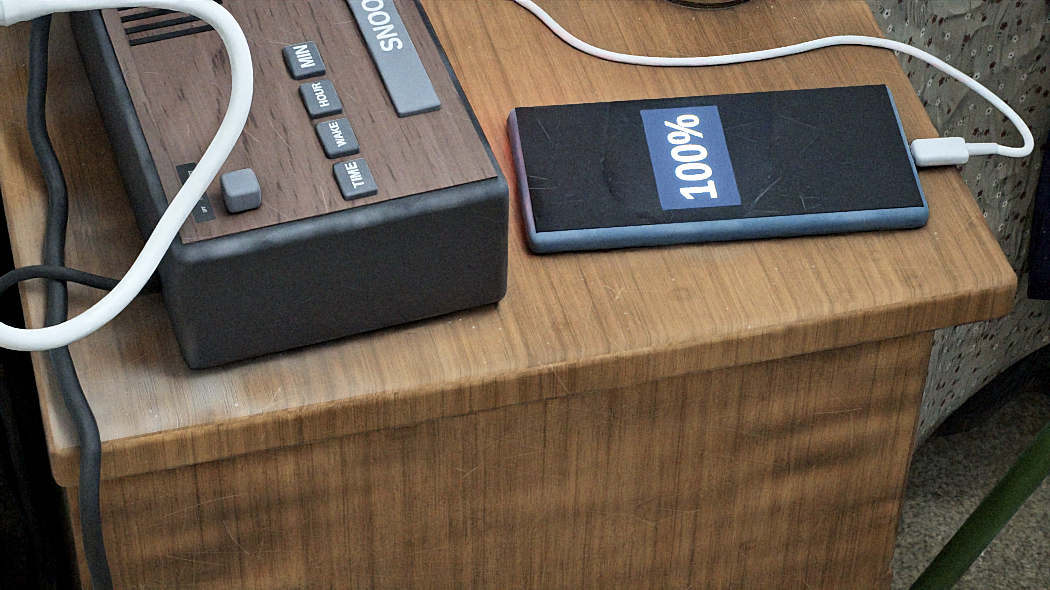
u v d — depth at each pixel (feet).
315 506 3.281
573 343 3.163
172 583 3.315
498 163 3.379
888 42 3.543
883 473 3.530
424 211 3.038
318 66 3.175
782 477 3.480
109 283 3.155
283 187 3.042
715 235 3.268
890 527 3.619
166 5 2.901
